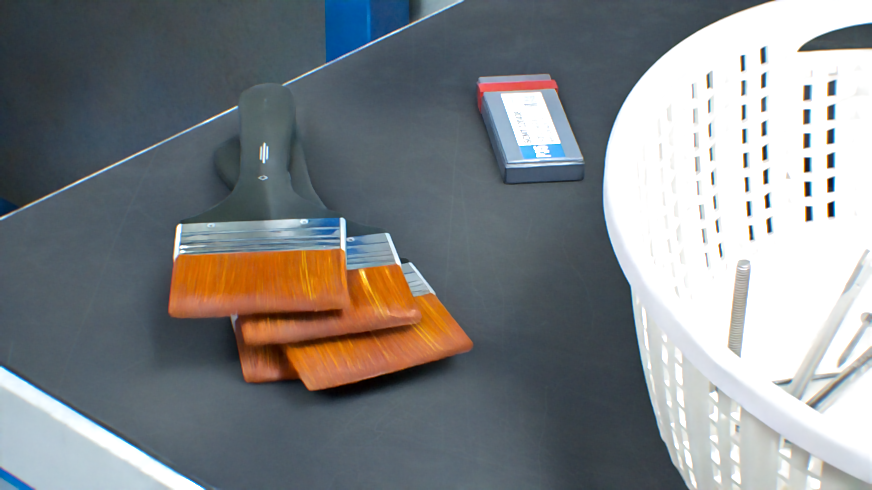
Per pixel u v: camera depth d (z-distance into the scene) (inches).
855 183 37.68
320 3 66.23
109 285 36.27
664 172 34.28
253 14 68.78
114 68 75.55
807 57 36.85
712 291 35.96
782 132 36.96
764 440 27.18
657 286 28.10
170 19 72.03
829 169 37.58
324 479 31.42
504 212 38.77
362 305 33.58
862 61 37.21
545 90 42.19
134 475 32.03
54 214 38.46
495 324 35.34
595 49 45.20
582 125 41.97
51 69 78.42
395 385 33.67
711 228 36.00
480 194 39.37
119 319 35.30
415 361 33.16
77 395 33.29
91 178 39.70
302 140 41.22
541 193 39.44
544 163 39.59
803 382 32.99
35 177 82.37
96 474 32.84
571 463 31.87
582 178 39.85
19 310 35.51
